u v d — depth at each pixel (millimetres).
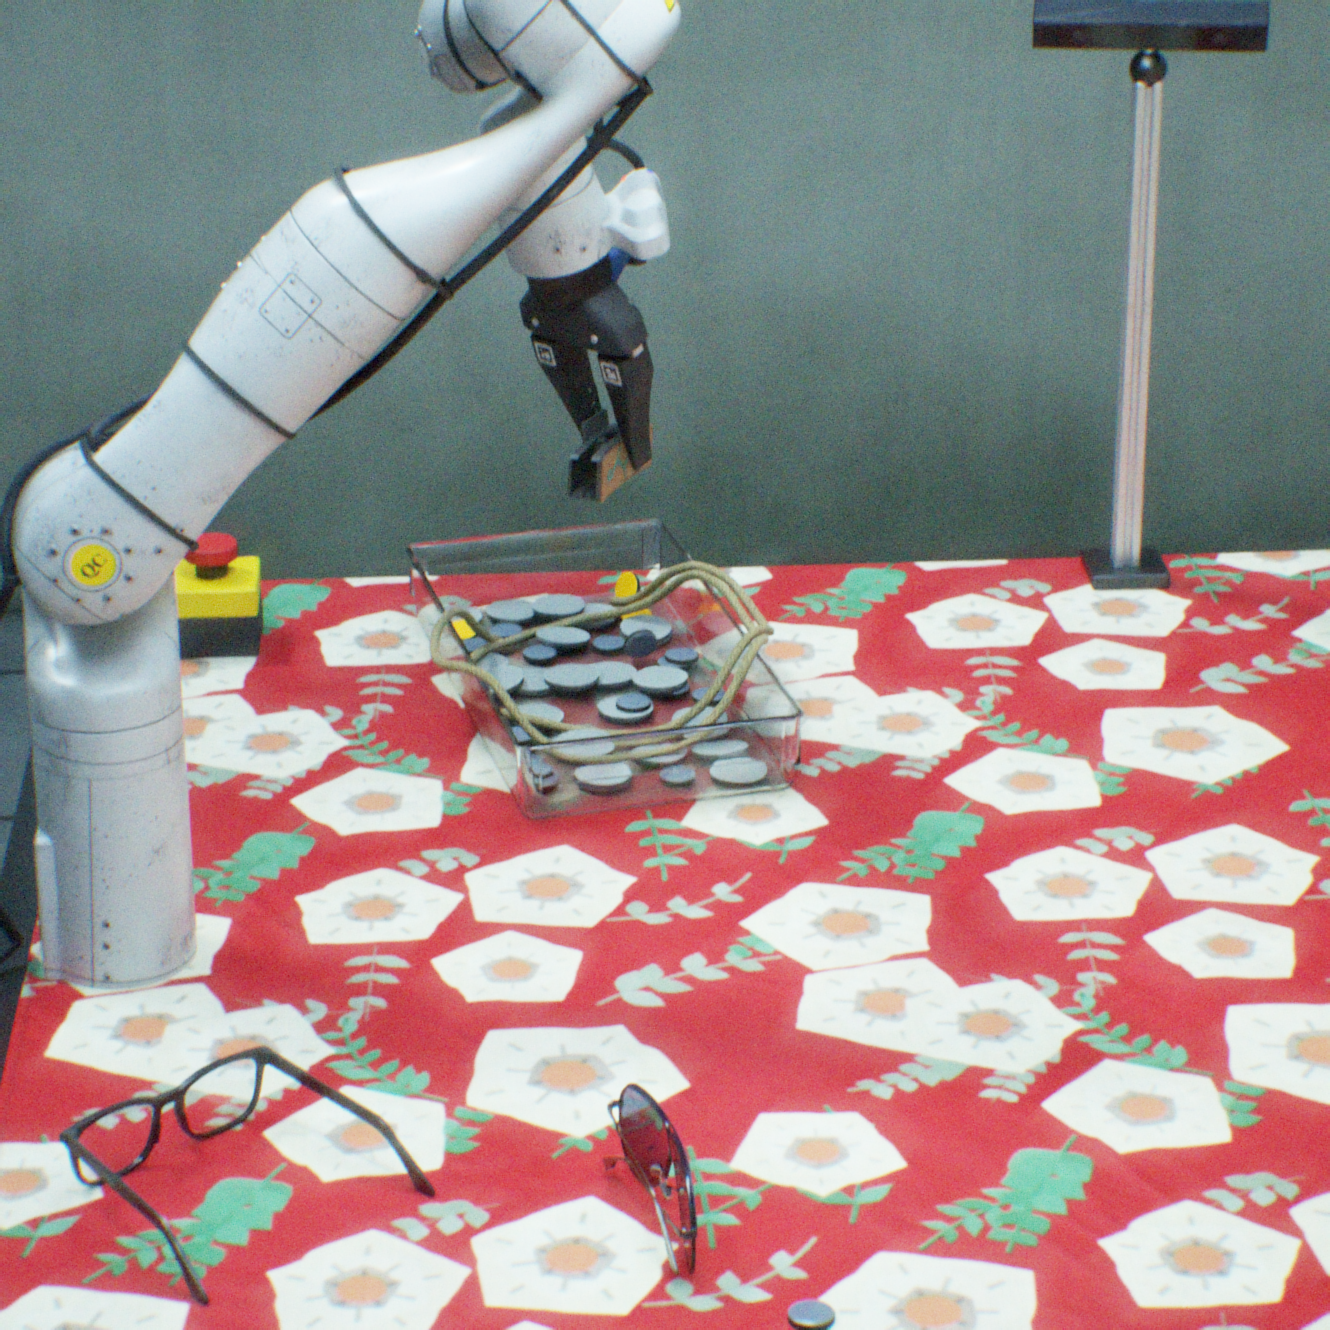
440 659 2669
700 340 5094
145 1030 2297
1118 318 5136
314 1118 2198
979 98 5000
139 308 5008
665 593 2841
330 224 2179
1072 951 2385
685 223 5030
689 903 2449
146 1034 2293
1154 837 2536
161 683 2291
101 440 2259
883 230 5058
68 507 2213
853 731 2698
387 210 2175
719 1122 2191
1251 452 5228
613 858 2511
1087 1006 2318
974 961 2373
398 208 2175
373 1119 2132
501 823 2561
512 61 2174
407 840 2538
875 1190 2121
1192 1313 2006
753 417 5143
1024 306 5117
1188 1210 2101
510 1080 2237
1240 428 5213
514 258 2570
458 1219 2095
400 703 2749
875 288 5088
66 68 4878
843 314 5098
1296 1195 2115
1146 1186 2124
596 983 2349
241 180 4954
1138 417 2910
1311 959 2374
